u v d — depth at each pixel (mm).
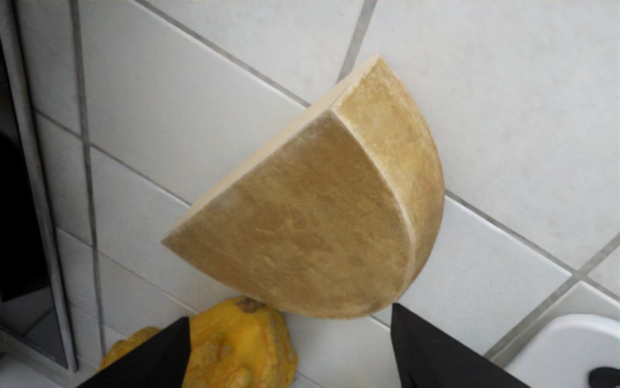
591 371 208
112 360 320
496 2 155
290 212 193
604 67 155
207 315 278
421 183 179
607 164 174
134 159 266
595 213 187
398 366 155
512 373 227
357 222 184
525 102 171
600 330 193
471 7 158
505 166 189
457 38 166
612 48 151
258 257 220
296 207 190
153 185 275
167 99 231
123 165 275
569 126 171
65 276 383
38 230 339
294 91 203
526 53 161
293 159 175
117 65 229
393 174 168
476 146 188
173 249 244
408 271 193
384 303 211
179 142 245
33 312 433
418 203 179
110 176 283
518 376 227
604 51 152
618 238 192
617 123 164
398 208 173
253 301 283
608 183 178
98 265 356
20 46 244
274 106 211
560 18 151
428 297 250
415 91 183
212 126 231
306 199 185
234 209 204
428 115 187
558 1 149
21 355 537
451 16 162
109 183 288
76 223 329
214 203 206
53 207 327
